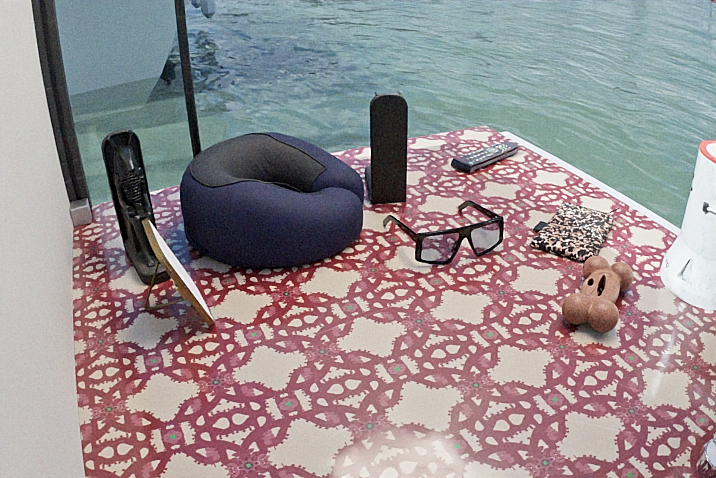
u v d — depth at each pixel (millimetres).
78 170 979
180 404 603
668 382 579
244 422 580
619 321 688
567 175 1093
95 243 928
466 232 816
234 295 785
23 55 695
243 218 789
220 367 657
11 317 417
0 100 519
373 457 534
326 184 932
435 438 551
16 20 654
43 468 372
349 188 934
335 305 758
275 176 973
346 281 805
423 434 557
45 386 470
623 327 677
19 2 686
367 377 636
